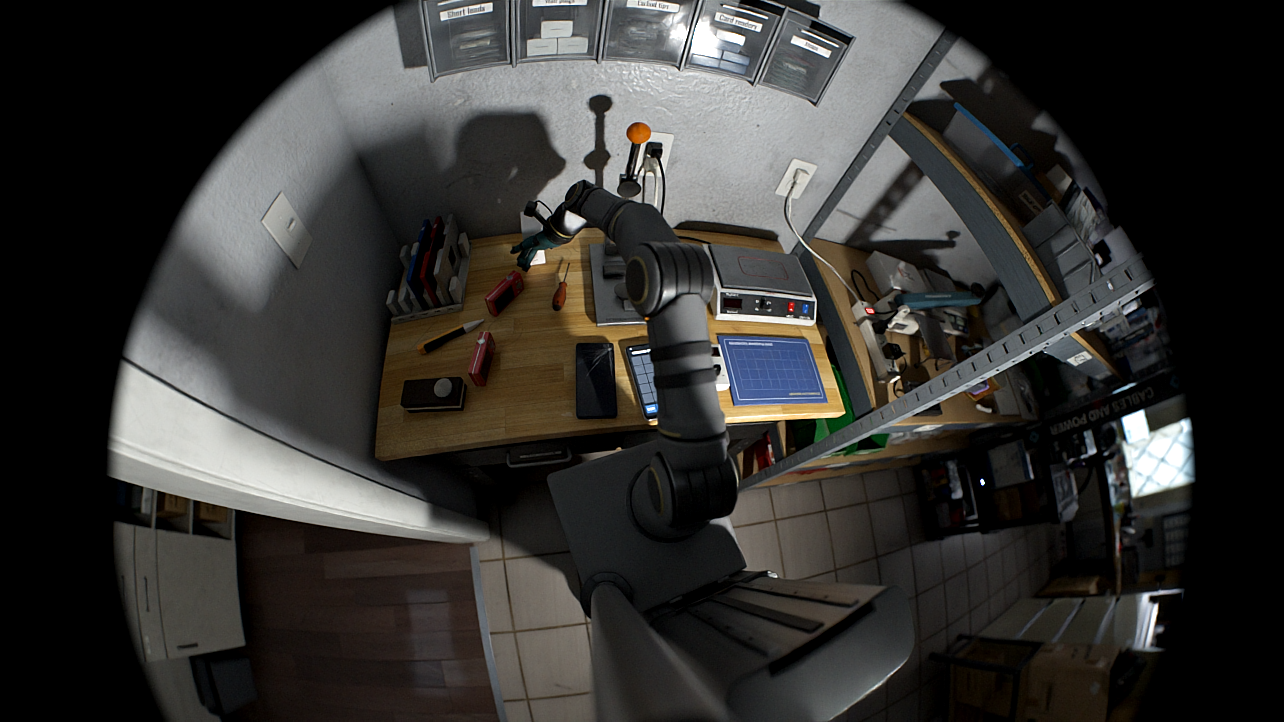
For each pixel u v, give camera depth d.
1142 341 0.731
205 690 0.627
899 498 1.757
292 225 0.249
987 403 0.845
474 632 1.281
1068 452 0.832
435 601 1.276
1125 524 1.314
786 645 0.270
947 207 0.619
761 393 0.714
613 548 0.596
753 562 1.536
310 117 0.182
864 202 0.676
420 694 1.173
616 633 0.214
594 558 0.587
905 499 1.765
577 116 0.442
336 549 1.222
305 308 0.344
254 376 0.257
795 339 0.765
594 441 0.797
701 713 0.093
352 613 1.183
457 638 1.262
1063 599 1.404
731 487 0.431
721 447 0.410
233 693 0.749
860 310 0.749
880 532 1.688
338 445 0.465
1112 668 0.529
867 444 1.225
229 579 0.918
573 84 0.369
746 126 0.490
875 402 0.726
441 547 1.326
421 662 1.207
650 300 0.354
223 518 0.979
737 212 0.747
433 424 0.594
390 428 0.577
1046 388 0.939
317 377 0.400
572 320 0.683
